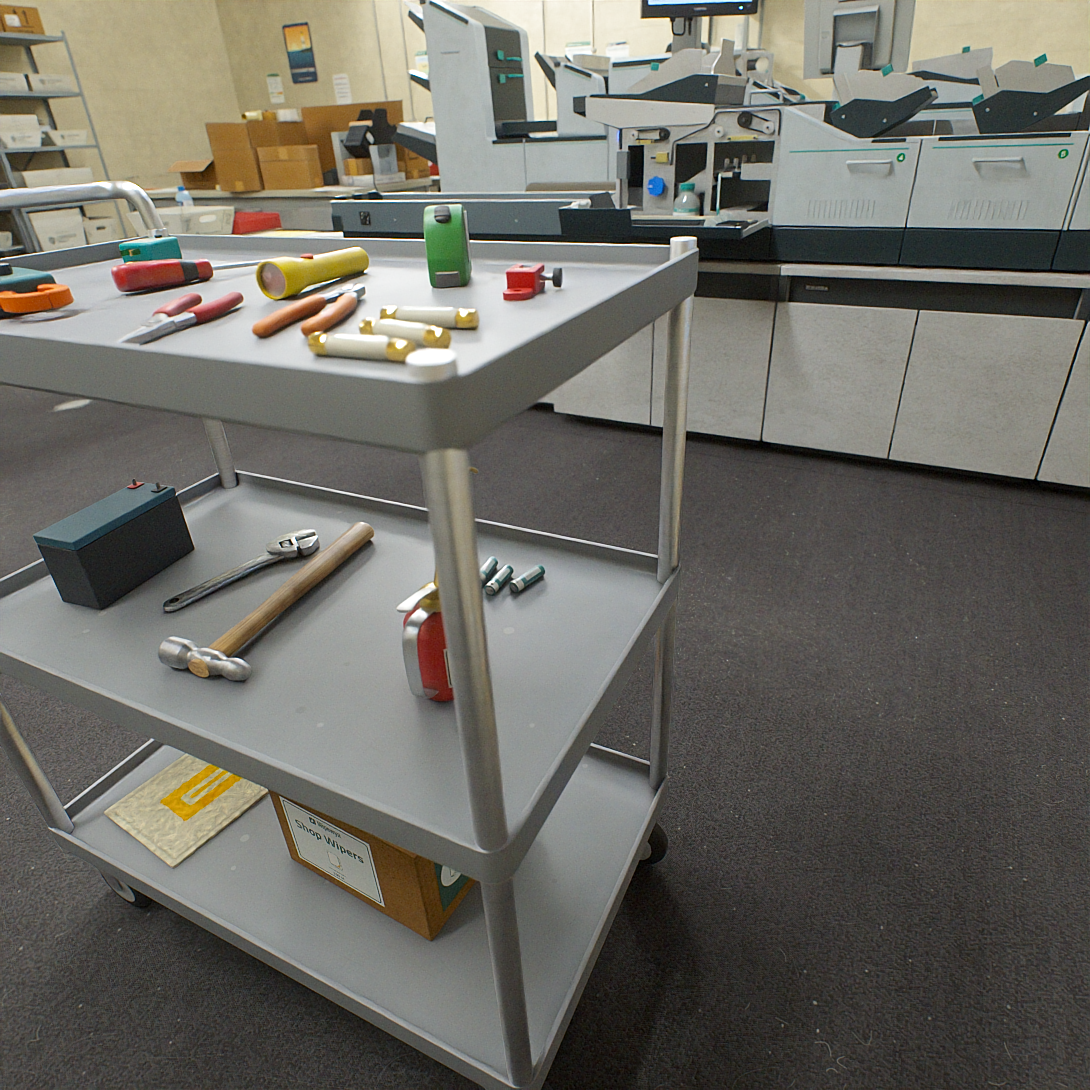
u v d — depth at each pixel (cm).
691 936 99.7
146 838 98.9
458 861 54.4
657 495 218.1
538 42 674.8
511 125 353.1
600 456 245.6
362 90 781.4
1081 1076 83.5
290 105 832.6
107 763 132.4
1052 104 176.0
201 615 84.1
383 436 37.6
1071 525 192.3
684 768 125.7
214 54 828.8
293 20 782.0
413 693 66.5
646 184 226.4
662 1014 91.1
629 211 192.6
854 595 168.6
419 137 375.8
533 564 90.8
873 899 103.3
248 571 90.9
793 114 194.0
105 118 741.3
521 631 78.8
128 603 86.9
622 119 220.5
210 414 42.9
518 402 41.2
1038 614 159.4
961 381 201.1
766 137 205.2
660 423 250.8
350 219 280.3
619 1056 87.2
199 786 106.6
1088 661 145.3
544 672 72.7
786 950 97.5
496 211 252.6
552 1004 78.4
